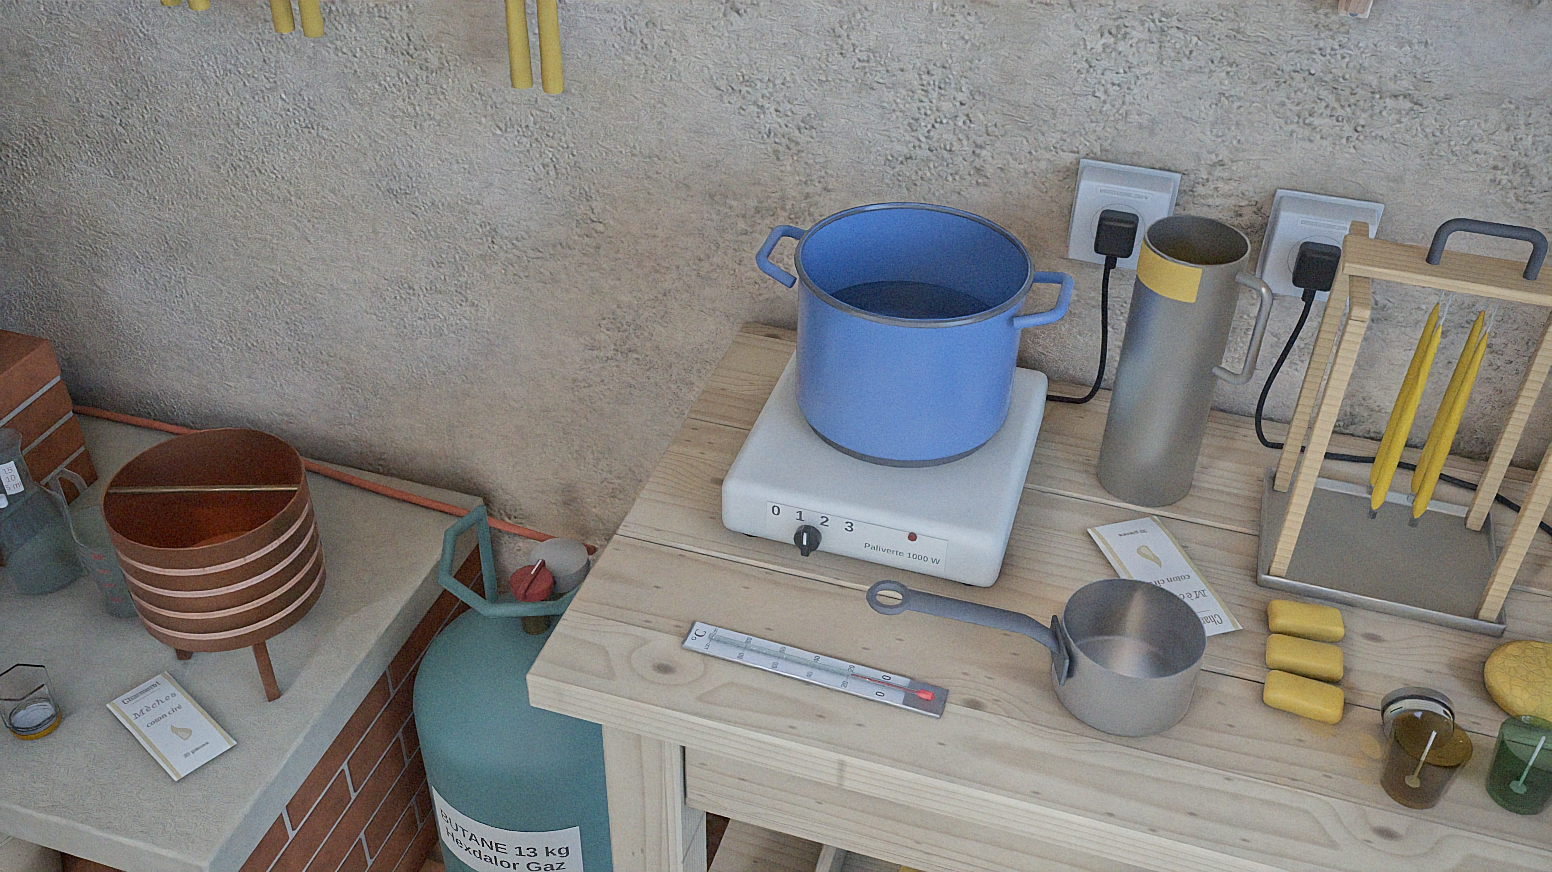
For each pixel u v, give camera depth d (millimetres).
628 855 1304
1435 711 1076
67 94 1718
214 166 1709
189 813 1460
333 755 1637
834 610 1216
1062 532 1302
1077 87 1320
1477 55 1202
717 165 1507
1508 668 1140
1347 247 1133
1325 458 1398
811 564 1261
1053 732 1114
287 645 1648
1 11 1675
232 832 1447
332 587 1726
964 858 1173
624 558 1262
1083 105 1329
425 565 1760
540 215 1611
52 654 1630
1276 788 1075
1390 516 1325
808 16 1372
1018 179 1399
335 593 1718
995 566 1208
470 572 1898
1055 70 1318
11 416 1714
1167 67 1290
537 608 1499
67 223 1844
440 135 1582
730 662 1165
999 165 1406
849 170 1460
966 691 1145
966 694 1143
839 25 1365
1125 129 1331
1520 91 1213
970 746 1100
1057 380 1513
